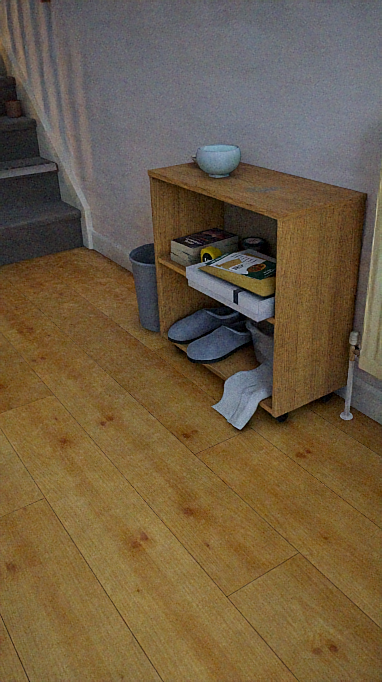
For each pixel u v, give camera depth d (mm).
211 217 1942
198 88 1906
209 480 1461
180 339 1918
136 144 2350
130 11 2108
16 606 1163
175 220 1869
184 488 1439
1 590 1197
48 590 1193
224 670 1033
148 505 1393
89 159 2763
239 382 1706
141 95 2211
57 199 3114
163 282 1934
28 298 2487
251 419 1677
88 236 2973
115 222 2725
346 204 1421
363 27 1331
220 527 1324
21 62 3125
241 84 1728
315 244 1418
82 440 1621
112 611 1145
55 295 2504
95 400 1791
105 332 2185
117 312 2334
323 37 1432
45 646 1085
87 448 1589
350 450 1542
